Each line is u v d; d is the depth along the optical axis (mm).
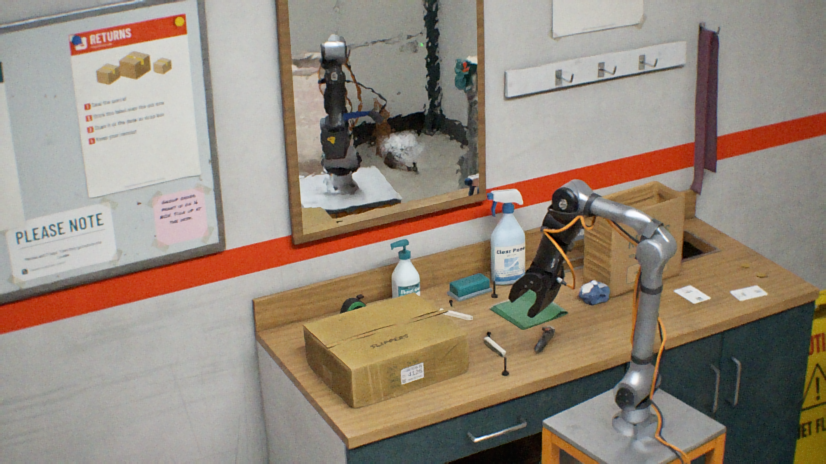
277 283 3370
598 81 3607
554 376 3141
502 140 3531
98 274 3091
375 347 3065
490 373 3156
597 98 3628
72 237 3020
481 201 3574
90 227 3033
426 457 3059
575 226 2859
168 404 3352
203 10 2965
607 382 3245
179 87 3007
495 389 3089
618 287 3480
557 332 3328
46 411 3190
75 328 3145
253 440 3521
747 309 3404
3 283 2979
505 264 3543
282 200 3286
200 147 3092
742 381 3494
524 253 3556
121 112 2962
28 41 2793
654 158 3809
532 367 3175
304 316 3423
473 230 3599
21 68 2809
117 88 2935
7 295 2996
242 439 3502
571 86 3570
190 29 2966
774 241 4191
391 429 2967
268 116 3179
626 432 2925
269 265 3338
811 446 4058
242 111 3141
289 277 3381
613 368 3237
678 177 3882
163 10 2917
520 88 3468
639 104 3707
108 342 3203
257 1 3049
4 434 3157
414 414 3000
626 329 3330
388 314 3209
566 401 3203
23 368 3117
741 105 3896
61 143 2921
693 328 3322
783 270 3603
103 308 3161
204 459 3469
